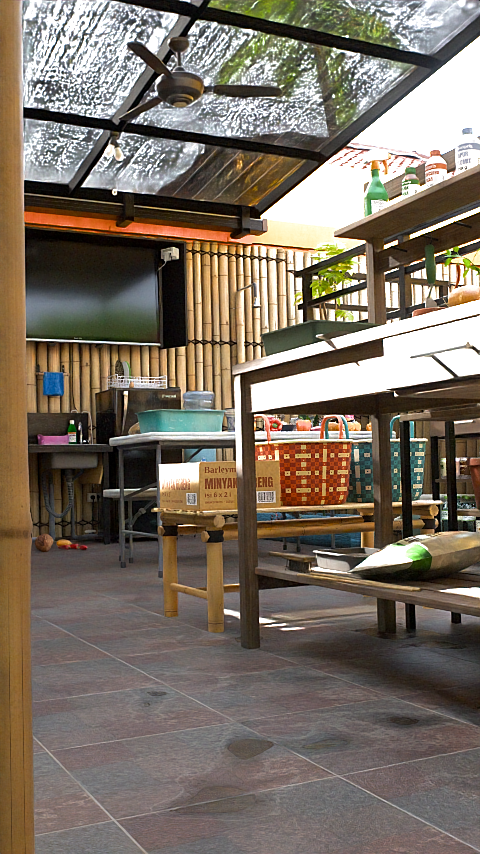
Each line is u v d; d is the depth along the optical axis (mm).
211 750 1726
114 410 7125
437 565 2245
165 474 3345
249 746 1746
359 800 1444
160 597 3903
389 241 6365
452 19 5584
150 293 7783
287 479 3229
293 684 2247
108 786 1539
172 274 7881
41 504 7448
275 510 3112
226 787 1520
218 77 6053
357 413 2934
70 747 1767
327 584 2361
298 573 2479
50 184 7359
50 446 6815
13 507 652
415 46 5852
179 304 7827
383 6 5402
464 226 2571
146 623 3227
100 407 7445
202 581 4446
